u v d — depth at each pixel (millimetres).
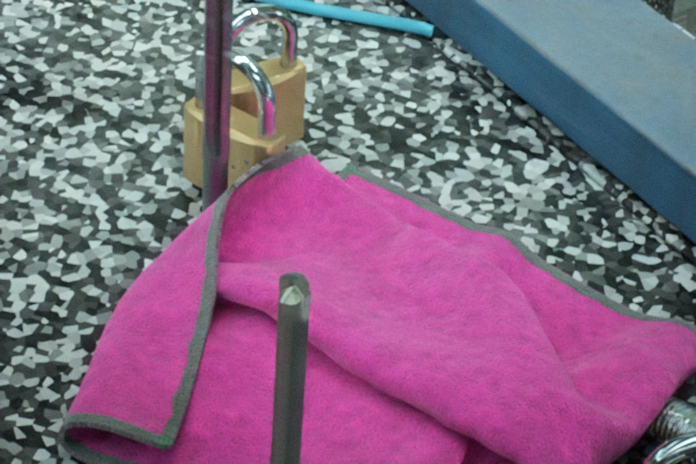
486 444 530
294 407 470
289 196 644
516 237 640
